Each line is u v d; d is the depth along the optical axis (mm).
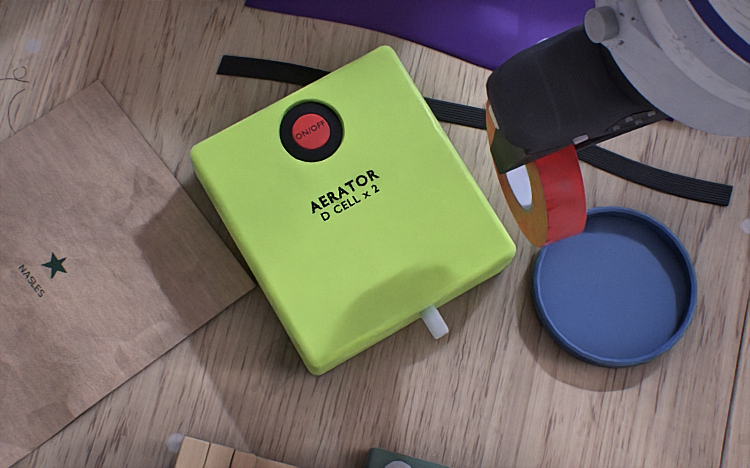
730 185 728
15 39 733
